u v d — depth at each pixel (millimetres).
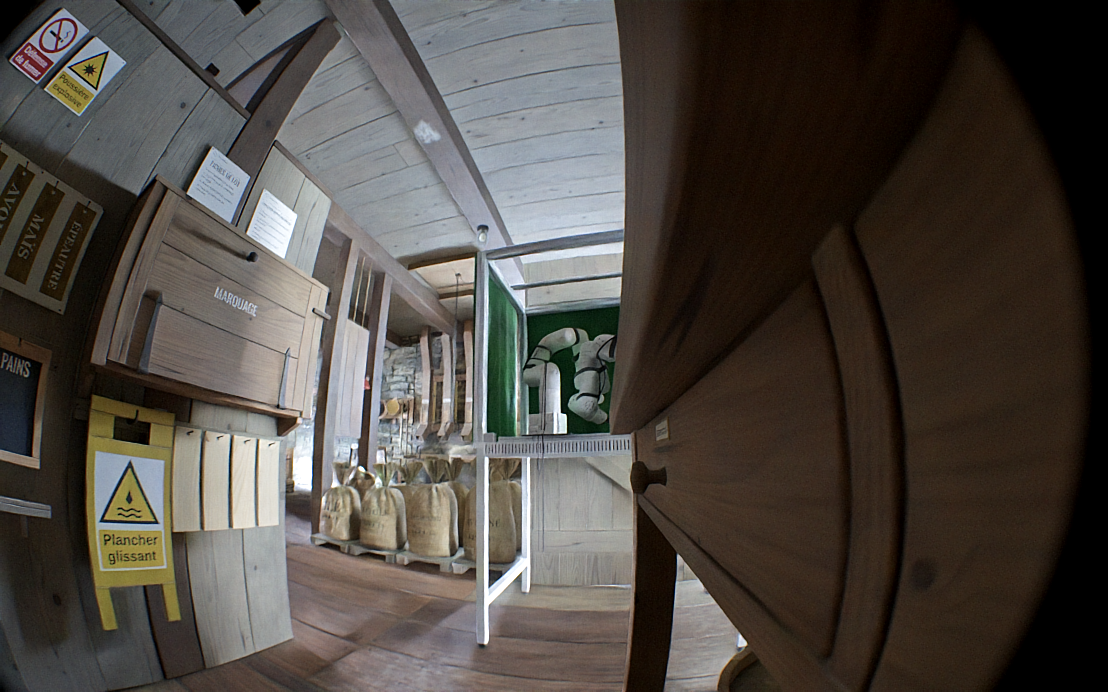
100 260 503
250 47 1371
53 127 233
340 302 3218
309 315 1151
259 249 930
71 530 356
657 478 310
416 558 2164
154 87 512
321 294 1216
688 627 1097
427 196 3210
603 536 1791
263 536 983
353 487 2887
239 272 855
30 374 306
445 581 1904
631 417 407
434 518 2242
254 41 1338
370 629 1182
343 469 2636
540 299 2257
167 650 488
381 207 3324
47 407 357
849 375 57
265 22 1228
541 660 1003
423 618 1356
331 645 988
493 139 2538
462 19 1505
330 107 2070
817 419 71
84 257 453
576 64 1823
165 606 529
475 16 1487
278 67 1078
